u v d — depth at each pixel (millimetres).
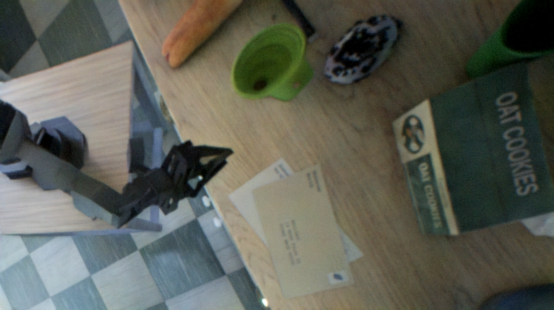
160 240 1617
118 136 937
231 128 681
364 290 638
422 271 603
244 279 1487
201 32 642
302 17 609
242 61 594
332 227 637
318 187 636
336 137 618
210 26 637
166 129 1496
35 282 1995
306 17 612
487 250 571
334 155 623
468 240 576
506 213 490
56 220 1072
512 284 568
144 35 723
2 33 1799
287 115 641
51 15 1667
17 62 1789
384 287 626
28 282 2019
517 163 480
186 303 1617
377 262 624
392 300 625
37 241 1935
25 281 2028
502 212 491
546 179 474
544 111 530
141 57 1518
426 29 560
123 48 894
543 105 530
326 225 641
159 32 710
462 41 548
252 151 673
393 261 615
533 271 558
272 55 596
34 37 1724
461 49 549
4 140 648
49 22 1677
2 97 1080
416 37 565
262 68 622
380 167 601
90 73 942
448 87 559
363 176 612
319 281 660
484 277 577
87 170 995
